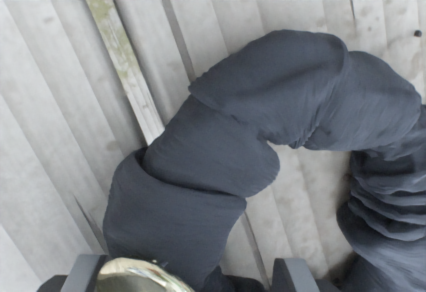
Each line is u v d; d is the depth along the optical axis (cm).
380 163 11.7
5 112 10.0
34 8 9.3
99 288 10.0
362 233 12.5
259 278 14.5
